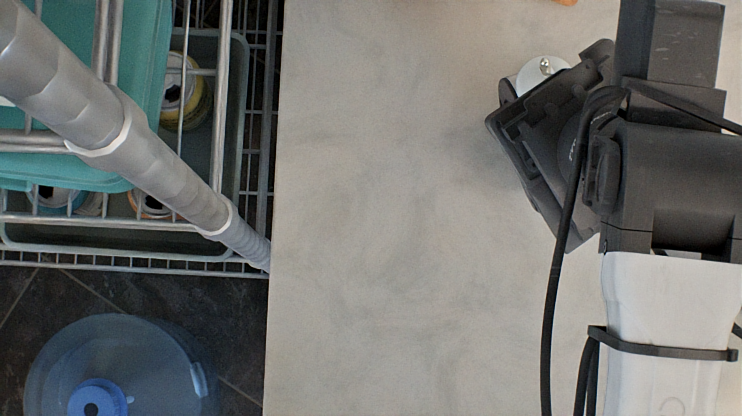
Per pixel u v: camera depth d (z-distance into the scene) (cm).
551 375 97.7
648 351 60.5
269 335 97.6
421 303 98.0
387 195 98.8
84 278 188.4
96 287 188.3
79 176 83.4
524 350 97.8
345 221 98.6
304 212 98.6
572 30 100.3
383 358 97.6
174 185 67.0
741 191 61.1
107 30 51.3
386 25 100.1
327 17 100.1
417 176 99.0
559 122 78.2
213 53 133.3
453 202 98.8
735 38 100.5
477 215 98.8
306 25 100.0
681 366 60.6
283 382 97.3
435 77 99.8
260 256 126.1
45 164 83.2
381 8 100.3
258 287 188.7
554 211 81.6
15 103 41.1
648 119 66.6
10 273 188.3
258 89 191.6
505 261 98.5
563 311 98.2
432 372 97.5
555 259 66.5
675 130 62.8
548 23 100.4
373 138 99.2
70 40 84.0
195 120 127.3
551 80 79.4
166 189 66.1
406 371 97.5
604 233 65.2
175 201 71.3
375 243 98.4
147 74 84.4
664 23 66.0
